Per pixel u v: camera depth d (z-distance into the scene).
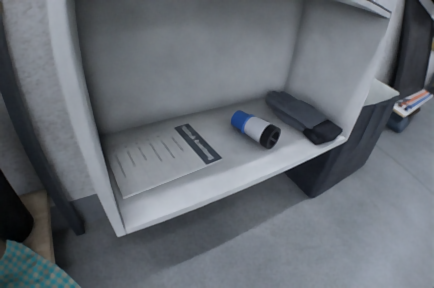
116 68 0.432
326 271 0.573
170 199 0.381
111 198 0.276
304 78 0.648
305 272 0.575
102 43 0.387
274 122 0.600
